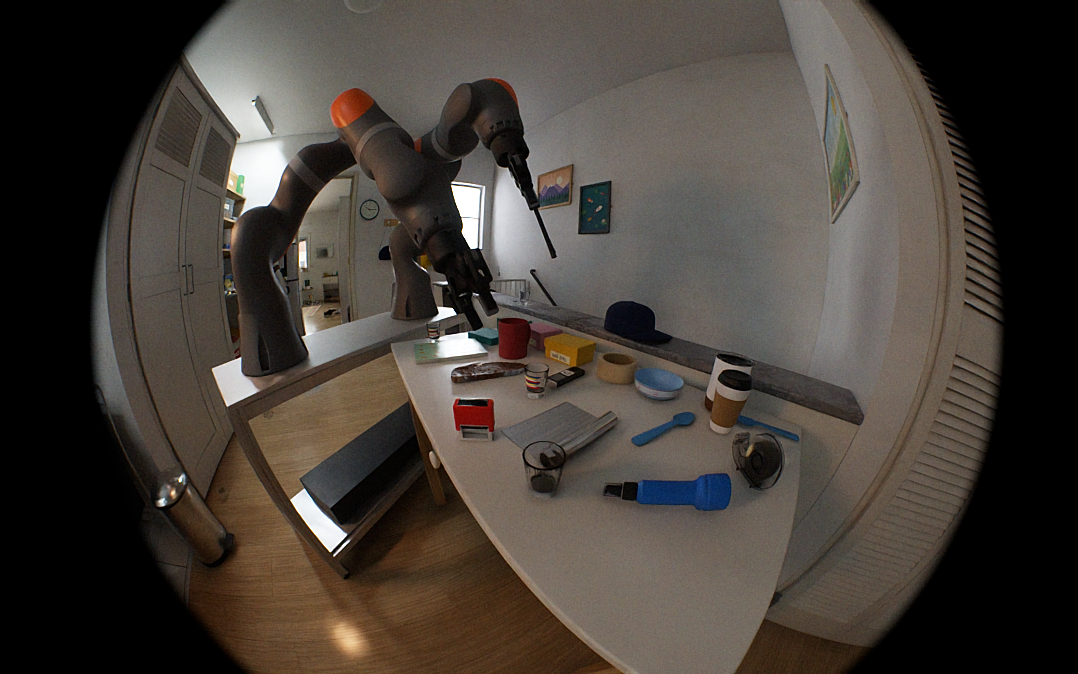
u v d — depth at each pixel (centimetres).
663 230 162.8
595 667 18.2
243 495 47.3
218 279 77.6
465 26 87.3
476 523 84.7
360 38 67.8
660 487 23.9
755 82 78.5
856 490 20.7
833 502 25.1
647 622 10.9
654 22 75.5
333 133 180.5
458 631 38.8
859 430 23.6
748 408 43.8
